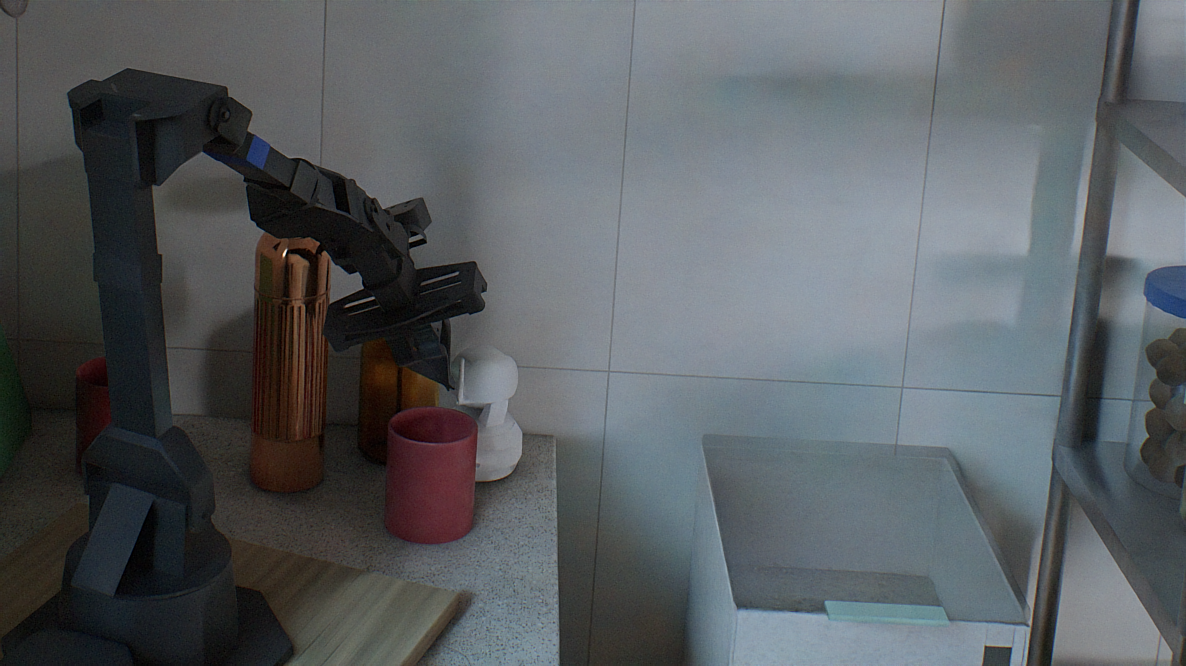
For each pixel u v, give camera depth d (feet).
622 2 5.715
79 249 5.900
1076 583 6.155
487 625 4.826
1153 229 5.877
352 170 5.838
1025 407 6.014
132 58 5.758
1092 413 6.018
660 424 6.030
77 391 5.489
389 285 5.160
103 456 4.369
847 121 5.799
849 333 5.958
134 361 4.241
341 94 5.783
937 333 5.957
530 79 5.771
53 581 4.812
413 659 4.590
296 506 5.421
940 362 5.980
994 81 5.769
